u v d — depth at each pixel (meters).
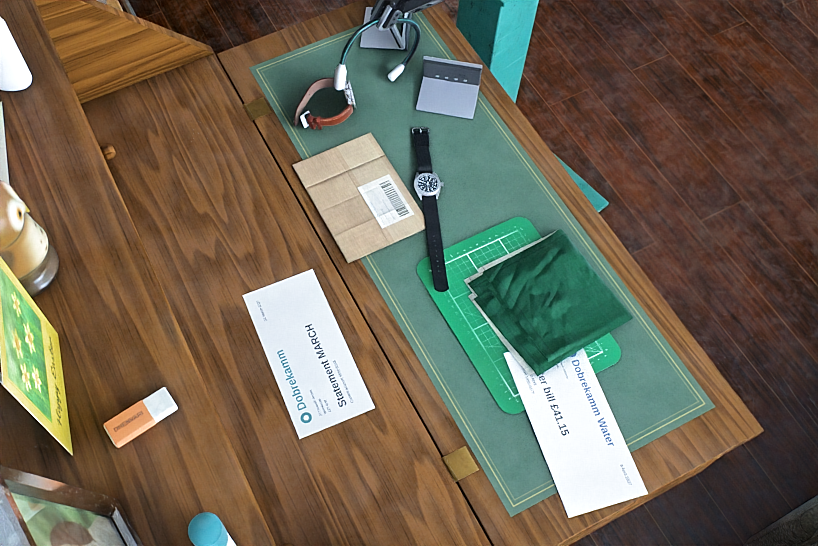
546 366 1.093
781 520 1.483
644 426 1.066
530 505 1.020
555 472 1.037
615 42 2.352
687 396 1.084
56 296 0.851
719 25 2.376
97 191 0.912
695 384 1.092
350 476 1.041
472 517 1.015
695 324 1.938
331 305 1.153
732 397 1.083
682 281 1.991
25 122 0.958
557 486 1.029
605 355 1.110
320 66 1.358
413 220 1.212
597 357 1.109
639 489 1.027
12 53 0.932
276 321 1.142
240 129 1.299
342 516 1.017
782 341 1.915
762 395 1.854
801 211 2.079
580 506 1.018
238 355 1.120
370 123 1.301
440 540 1.002
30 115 0.963
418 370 1.106
